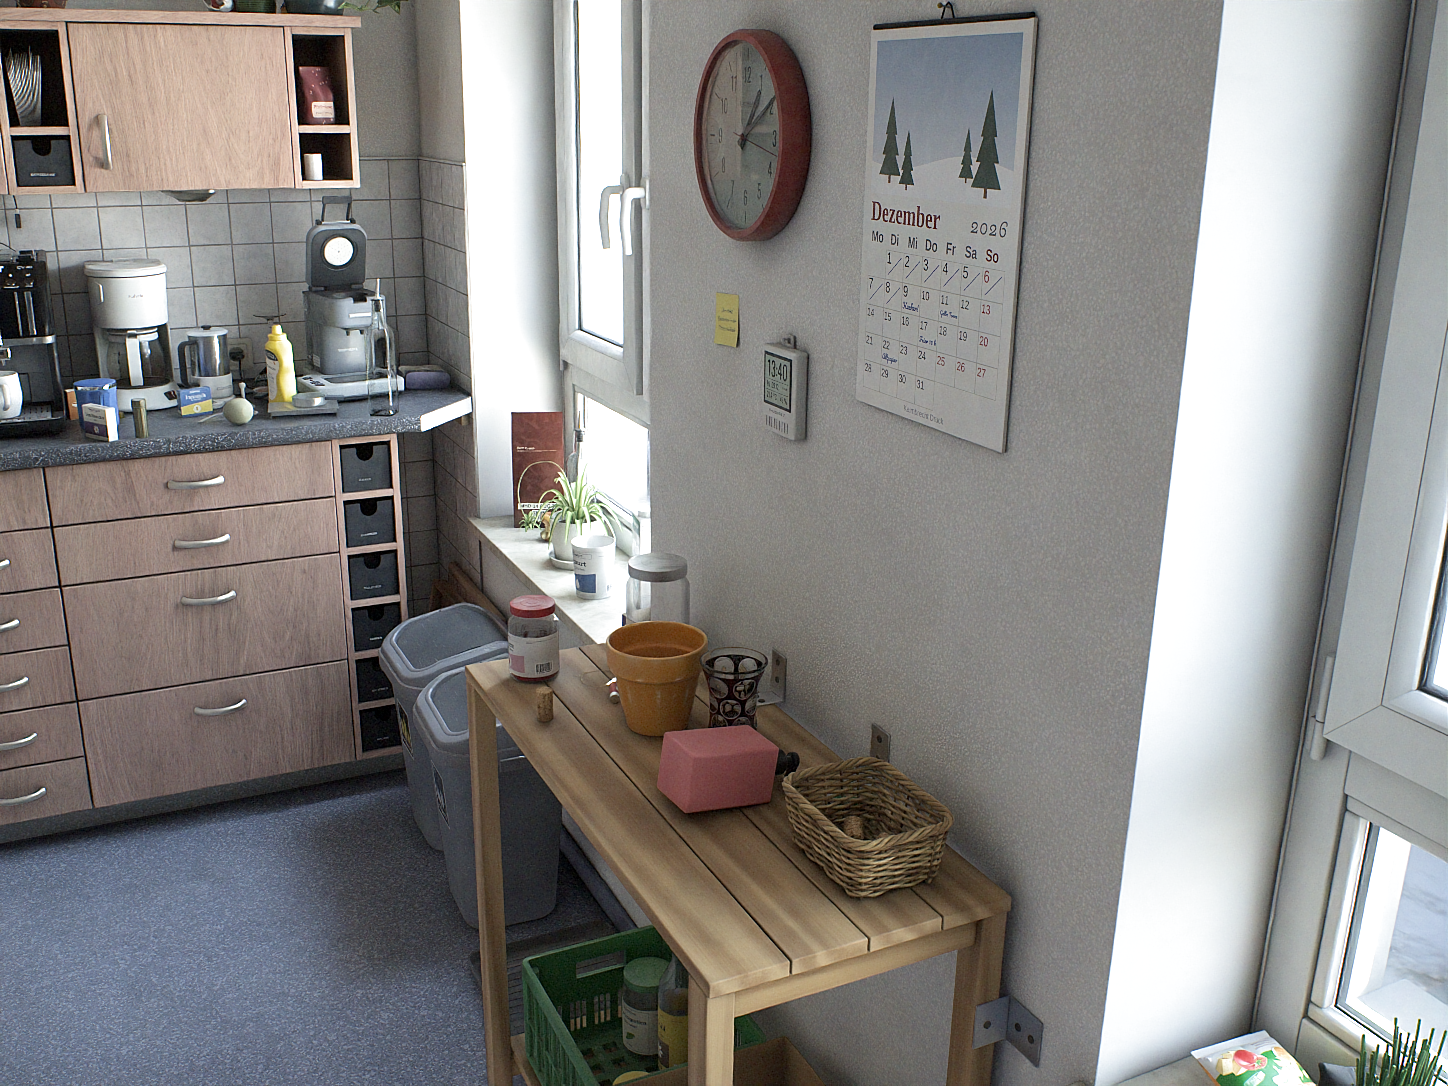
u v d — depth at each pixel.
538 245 3.292
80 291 3.254
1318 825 1.415
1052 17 1.297
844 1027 1.957
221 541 2.989
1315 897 1.430
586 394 3.294
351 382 3.239
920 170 1.514
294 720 3.203
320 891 2.930
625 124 2.801
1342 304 1.270
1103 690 1.354
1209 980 1.479
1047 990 1.499
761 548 2.008
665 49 2.095
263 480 3.012
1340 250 1.248
